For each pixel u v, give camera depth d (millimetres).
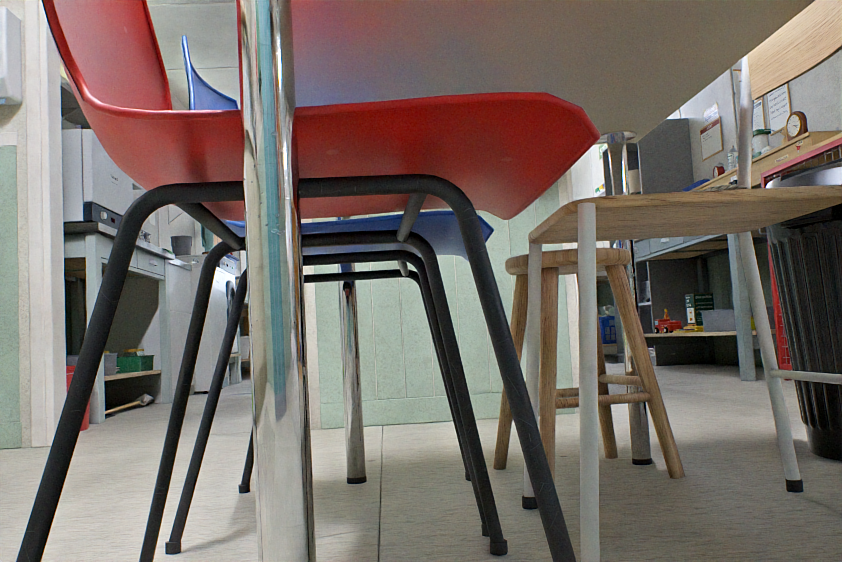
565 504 1247
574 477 1472
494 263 2630
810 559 892
